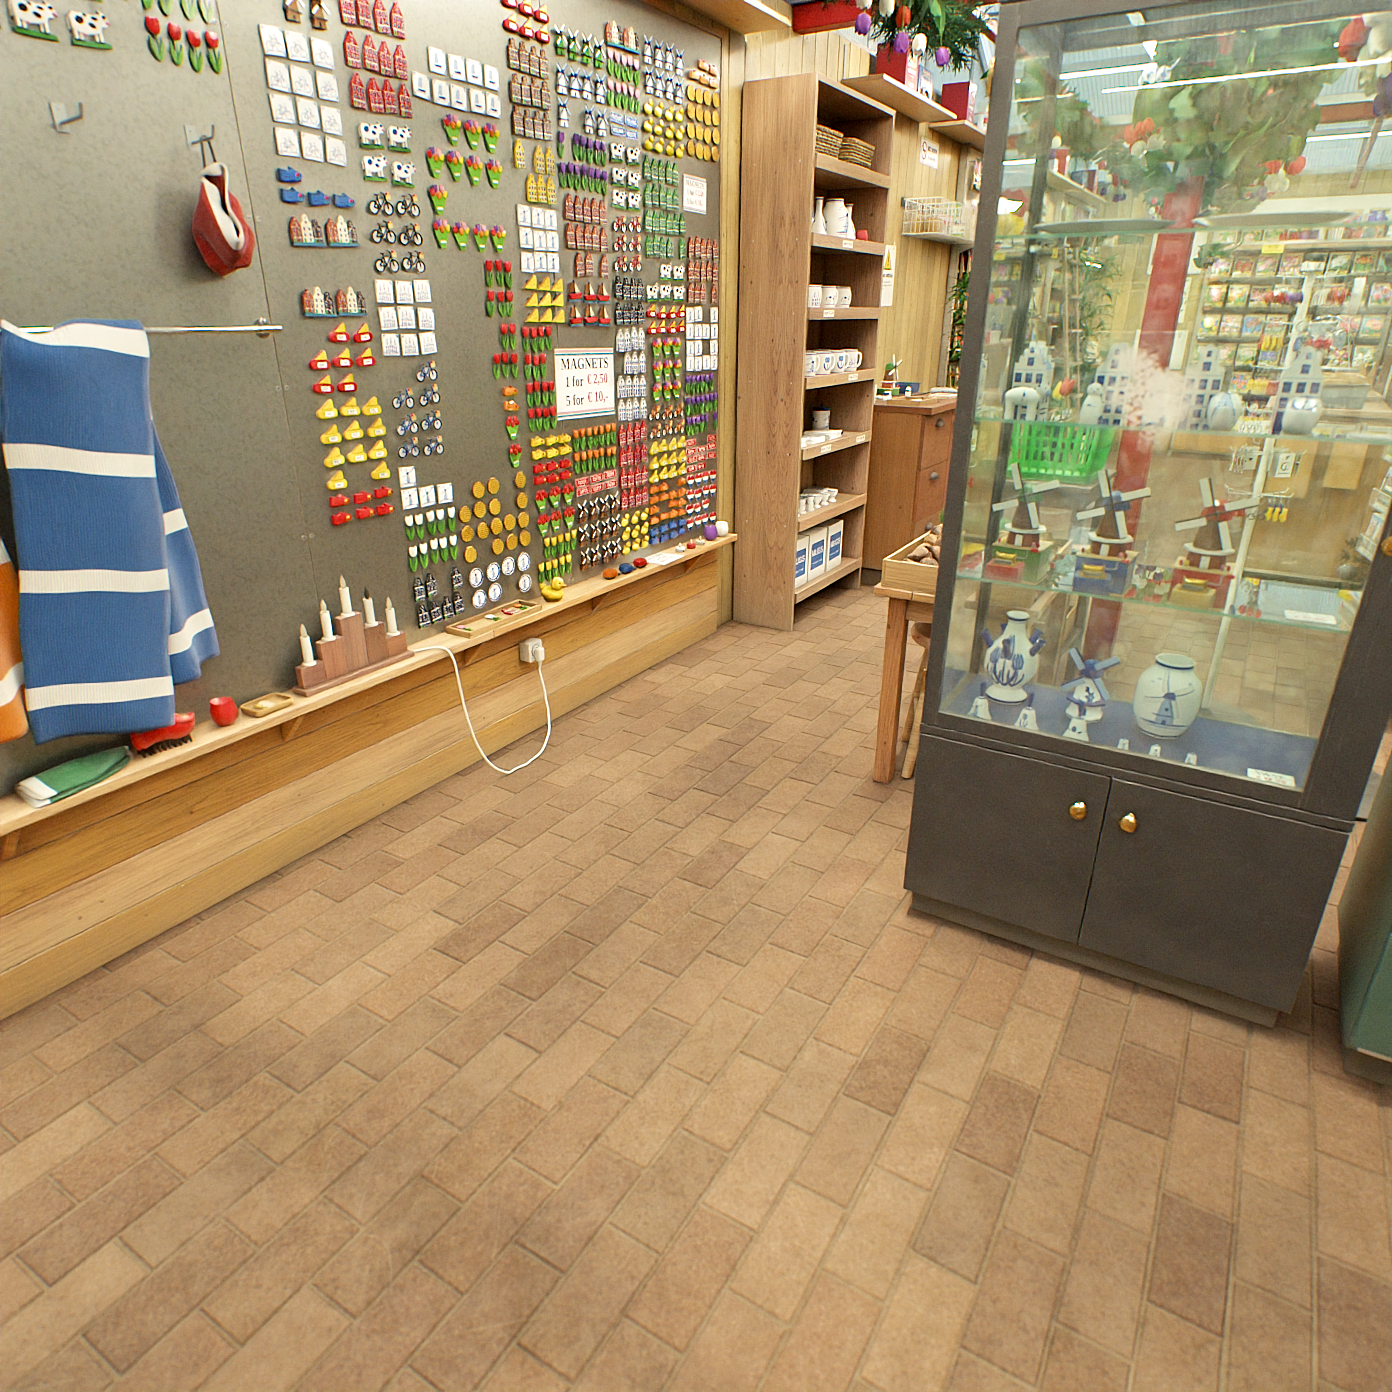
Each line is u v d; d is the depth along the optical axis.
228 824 2.152
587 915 2.130
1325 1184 1.476
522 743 2.978
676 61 2.977
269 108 1.893
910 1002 1.863
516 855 2.365
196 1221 1.413
